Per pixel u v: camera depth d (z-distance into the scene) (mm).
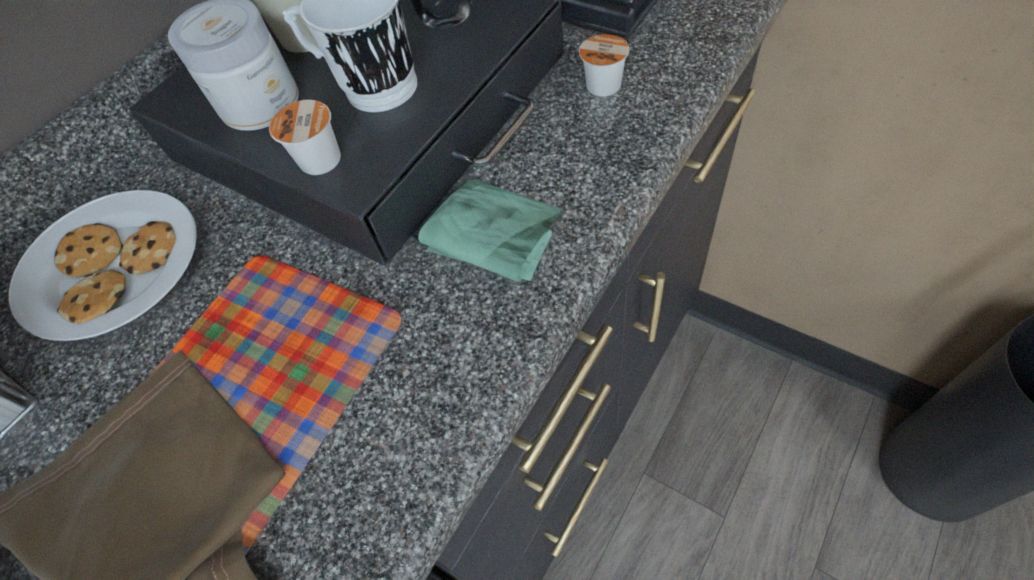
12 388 514
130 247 595
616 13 683
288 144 500
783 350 1438
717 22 708
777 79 919
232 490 457
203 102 603
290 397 503
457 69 592
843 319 1252
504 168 619
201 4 540
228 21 524
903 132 879
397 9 513
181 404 508
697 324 1507
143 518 450
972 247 964
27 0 569
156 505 457
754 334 1455
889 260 1071
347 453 475
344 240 567
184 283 581
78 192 650
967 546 1197
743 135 1031
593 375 810
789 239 1160
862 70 842
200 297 570
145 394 516
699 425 1373
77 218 617
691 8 726
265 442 485
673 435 1367
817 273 1190
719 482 1304
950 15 737
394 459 469
